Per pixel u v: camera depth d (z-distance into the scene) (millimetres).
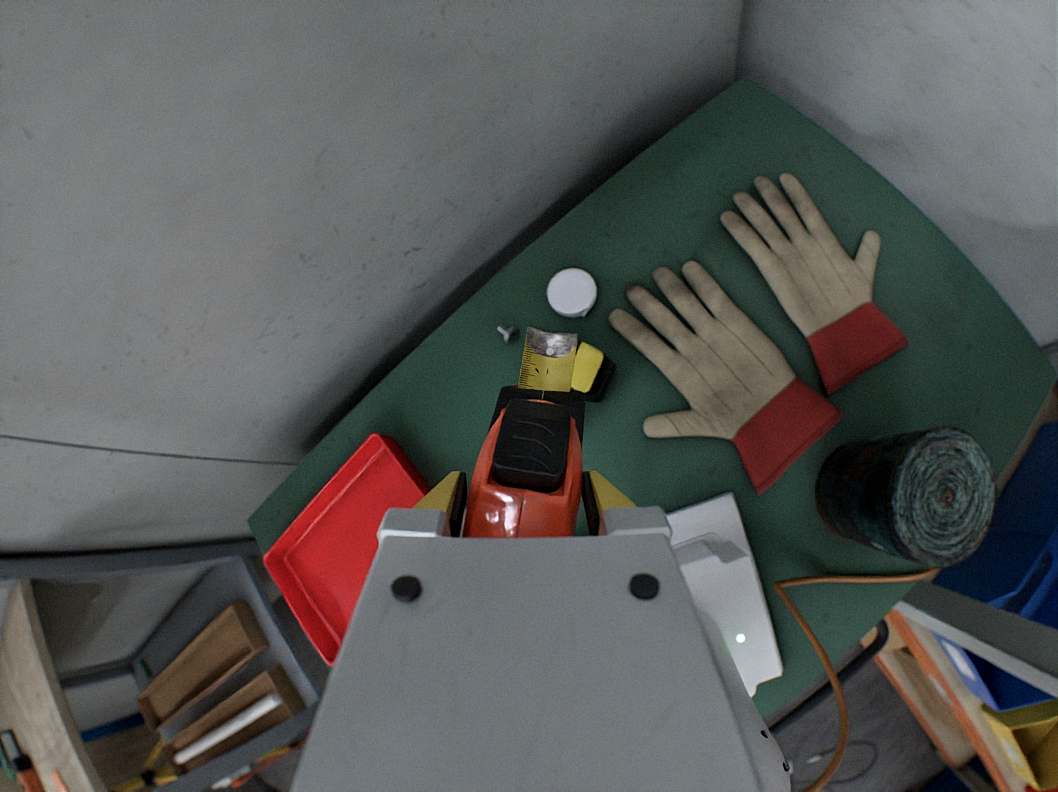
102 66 151
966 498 203
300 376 528
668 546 87
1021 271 362
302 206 349
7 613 310
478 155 441
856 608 317
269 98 253
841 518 299
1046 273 322
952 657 340
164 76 187
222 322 378
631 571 81
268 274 379
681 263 429
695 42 478
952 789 511
